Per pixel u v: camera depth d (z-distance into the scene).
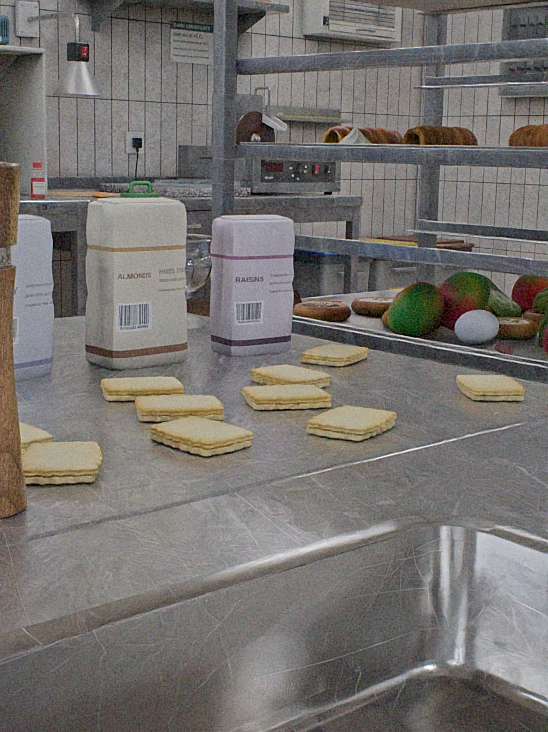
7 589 0.554
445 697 0.445
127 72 4.330
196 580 0.399
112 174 4.356
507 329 1.456
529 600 0.441
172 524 0.655
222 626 0.392
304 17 4.867
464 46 1.253
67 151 4.208
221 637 0.392
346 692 0.436
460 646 0.464
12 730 0.339
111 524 0.652
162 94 4.454
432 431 0.888
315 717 0.423
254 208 3.945
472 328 1.399
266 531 0.646
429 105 1.830
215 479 0.746
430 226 1.852
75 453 0.758
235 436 0.815
